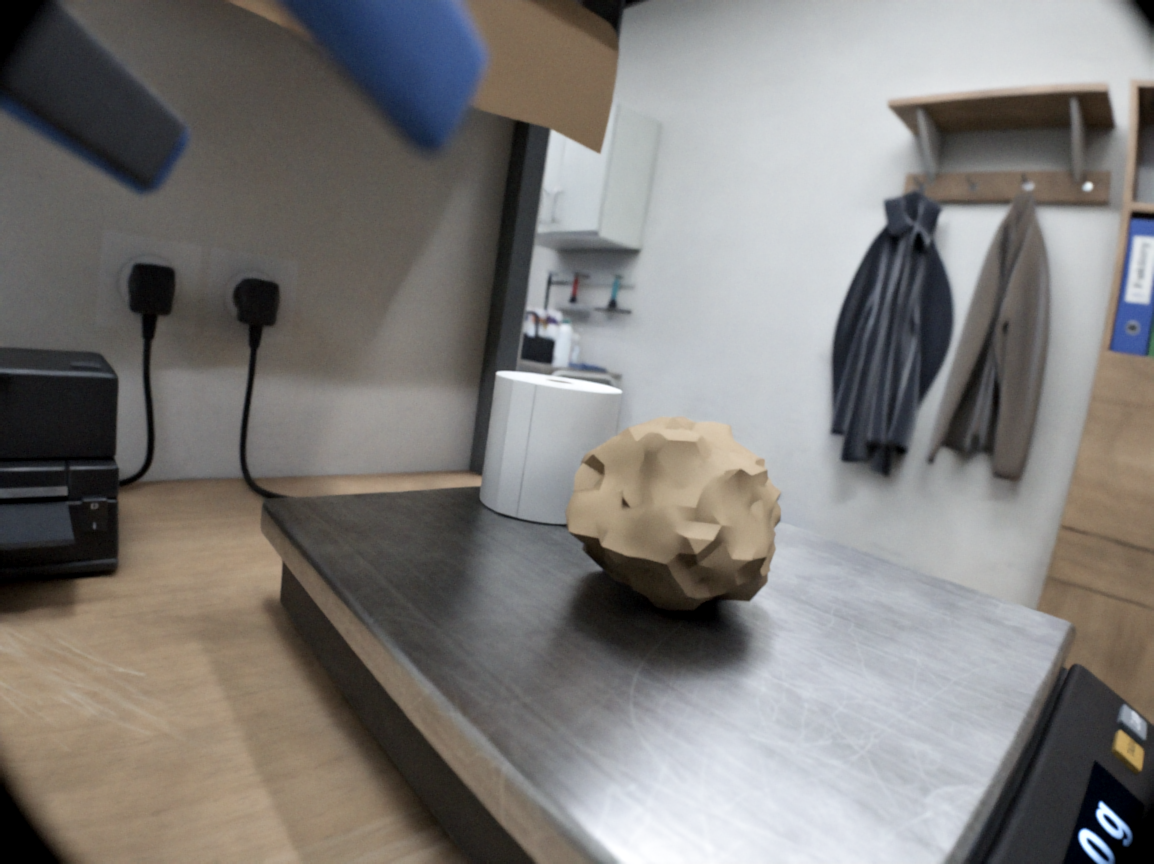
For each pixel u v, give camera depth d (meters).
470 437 0.722
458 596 0.236
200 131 0.471
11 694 0.206
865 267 1.828
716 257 2.357
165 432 0.501
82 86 0.082
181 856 0.162
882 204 1.883
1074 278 1.487
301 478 0.580
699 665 0.211
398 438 0.658
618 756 0.156
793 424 2.104
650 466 0.240
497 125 0.662
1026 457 1.509
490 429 0.362
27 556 0.287
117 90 0.087
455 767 0.163
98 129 0.086
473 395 0.713
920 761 0.167
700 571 0.231
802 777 0.156
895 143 1.848
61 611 0.276
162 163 0.096
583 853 0.125
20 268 0.403
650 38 2.630
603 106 0.521
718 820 0.137
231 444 0.542
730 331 2.303
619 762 0.154
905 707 0.198
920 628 0.270
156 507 0.439
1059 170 1.490
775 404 2.157
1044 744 0.200
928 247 1.720
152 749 0.204
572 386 0.349
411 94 0.058
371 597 0.223
